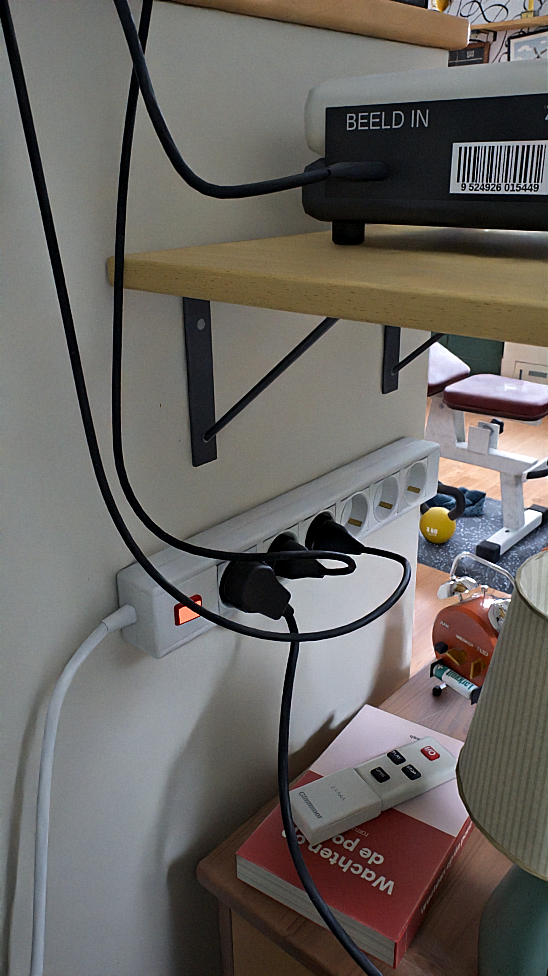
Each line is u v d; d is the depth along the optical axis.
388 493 0.726
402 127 0.440
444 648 0.769
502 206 0.417
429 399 3.929
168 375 0.525
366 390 0.710
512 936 0.487
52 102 0.417
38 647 0.497
